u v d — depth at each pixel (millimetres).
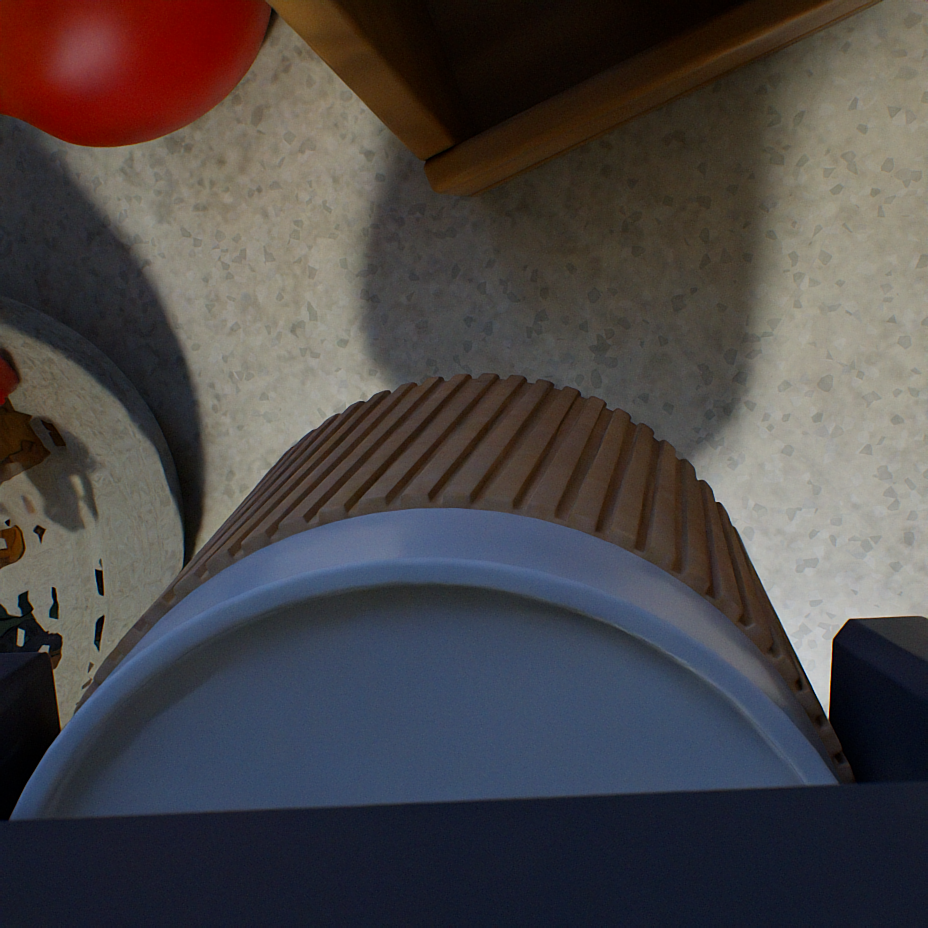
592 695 75
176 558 280
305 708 76
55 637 234
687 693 75
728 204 241
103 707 75
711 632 78
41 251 295
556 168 250
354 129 261
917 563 249
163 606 91
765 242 241
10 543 221
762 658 85
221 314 284
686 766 75
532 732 76
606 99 211
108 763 78
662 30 229
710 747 75
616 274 252
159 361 293
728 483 257
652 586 80
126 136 237
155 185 280
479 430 122
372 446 120
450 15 240
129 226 285
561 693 75
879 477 246
